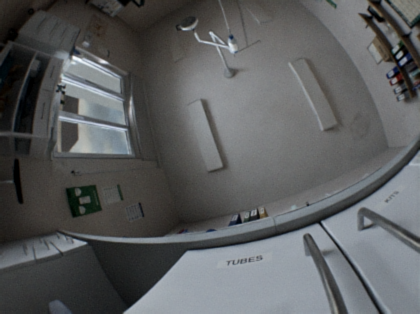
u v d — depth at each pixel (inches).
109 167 63.15
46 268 6.10
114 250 14.62
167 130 106.92
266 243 8.52
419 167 2.88
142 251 12.91
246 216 51.06
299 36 78.42
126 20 103.89
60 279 7.28
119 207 60.30
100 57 70.92
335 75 70.91
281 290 4.08
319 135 74.96
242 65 91.33
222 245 10.33
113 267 15.01
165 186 100.70
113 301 13.23
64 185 38.25
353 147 66.93
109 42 80.66
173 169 103.79
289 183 79.60
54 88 27.88
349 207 7.49
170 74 109.38
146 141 94.99
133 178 76.01
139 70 114.29
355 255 3.41
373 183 6.84
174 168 103.56
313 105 74.32
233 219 52.38
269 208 74.02
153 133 105.00
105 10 68.42
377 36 24.27
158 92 111.99
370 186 6.93
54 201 31.68
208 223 83.71
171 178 104.05
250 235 9.73
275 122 83.77
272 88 84.80
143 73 119.51
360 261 2.85
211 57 98.81
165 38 115.10
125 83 96.99
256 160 86.46
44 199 27.60
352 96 66.99
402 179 4.44
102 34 72.91
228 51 94.89
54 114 29.39
